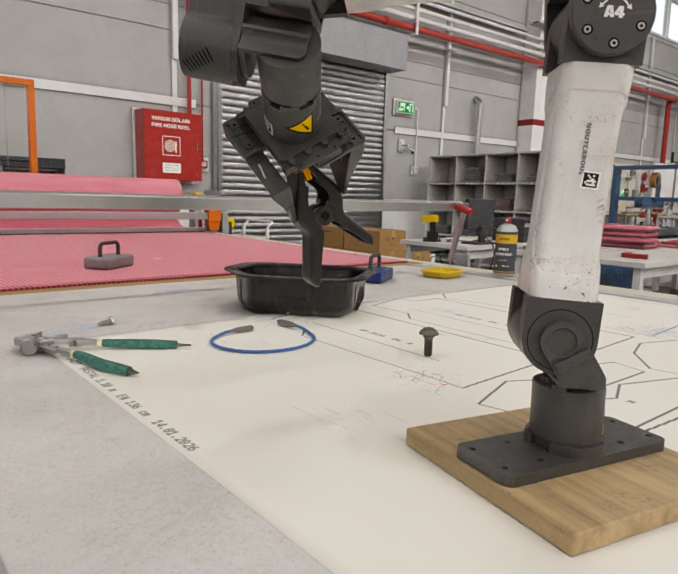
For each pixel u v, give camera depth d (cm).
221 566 41.1
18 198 123.5
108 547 43.0
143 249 240.5
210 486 52.0
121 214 321.2
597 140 50.5
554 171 51.2
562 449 53.4
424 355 95.9
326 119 61.8
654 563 42.9
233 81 54.0
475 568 41.8
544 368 52.6
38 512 47.2
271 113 57.3
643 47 48.3
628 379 86.9
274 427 64.9
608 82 49.0
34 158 401.2
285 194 61.9
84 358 85.1
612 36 47.3
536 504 47.0
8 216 287.8
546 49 54.9
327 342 102.2
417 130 912.2
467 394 77.8
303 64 51.3
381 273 170.3
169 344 94.9
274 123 58.4
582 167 50.9
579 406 52.9
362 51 776.2
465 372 87.4
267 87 54.3
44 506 48.2
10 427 63.5
